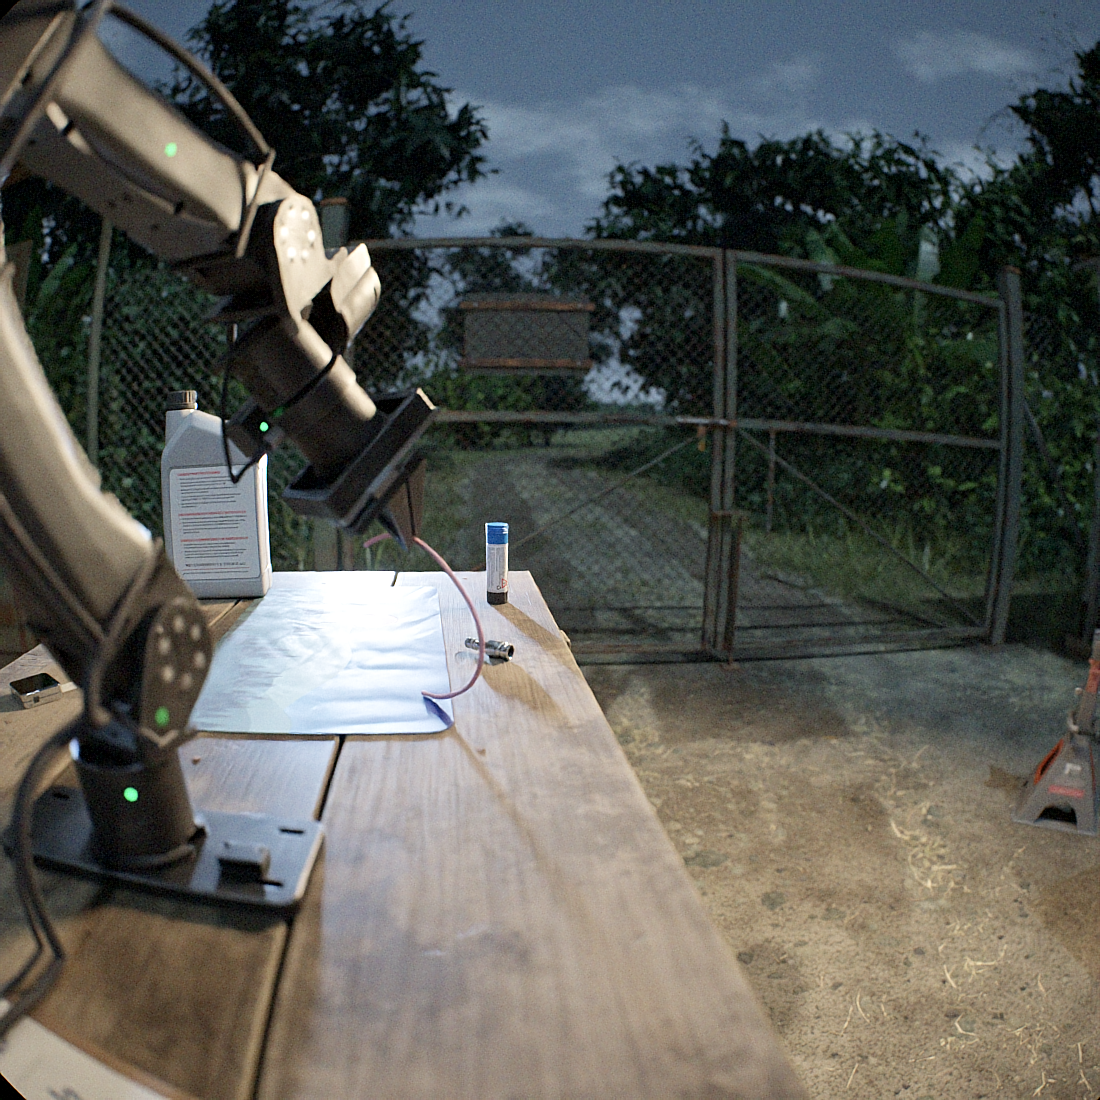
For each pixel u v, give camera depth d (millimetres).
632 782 415
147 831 264
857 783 1925
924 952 1125
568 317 2782
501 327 2770
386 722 490
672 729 2387
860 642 3083
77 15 149
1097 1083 579
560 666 627
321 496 412
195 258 310
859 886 1411
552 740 475
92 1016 168
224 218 290
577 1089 181
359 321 444
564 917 284
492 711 523
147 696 257
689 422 2836
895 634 3094
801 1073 864
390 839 342
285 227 330
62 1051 138
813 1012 1018
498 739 474
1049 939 1043
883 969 1104
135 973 202
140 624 264
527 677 598
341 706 513
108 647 234
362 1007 215
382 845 335
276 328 372
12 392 185
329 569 2851
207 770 391
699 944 262
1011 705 2389
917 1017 940
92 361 2509
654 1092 178
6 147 118
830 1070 857
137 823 260
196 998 199
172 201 259
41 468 205
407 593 875
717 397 2843
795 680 2841
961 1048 821
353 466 418
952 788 1817
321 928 261
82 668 262
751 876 1505
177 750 288
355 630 711
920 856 1494
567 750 460
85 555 231
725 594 2990
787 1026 992
